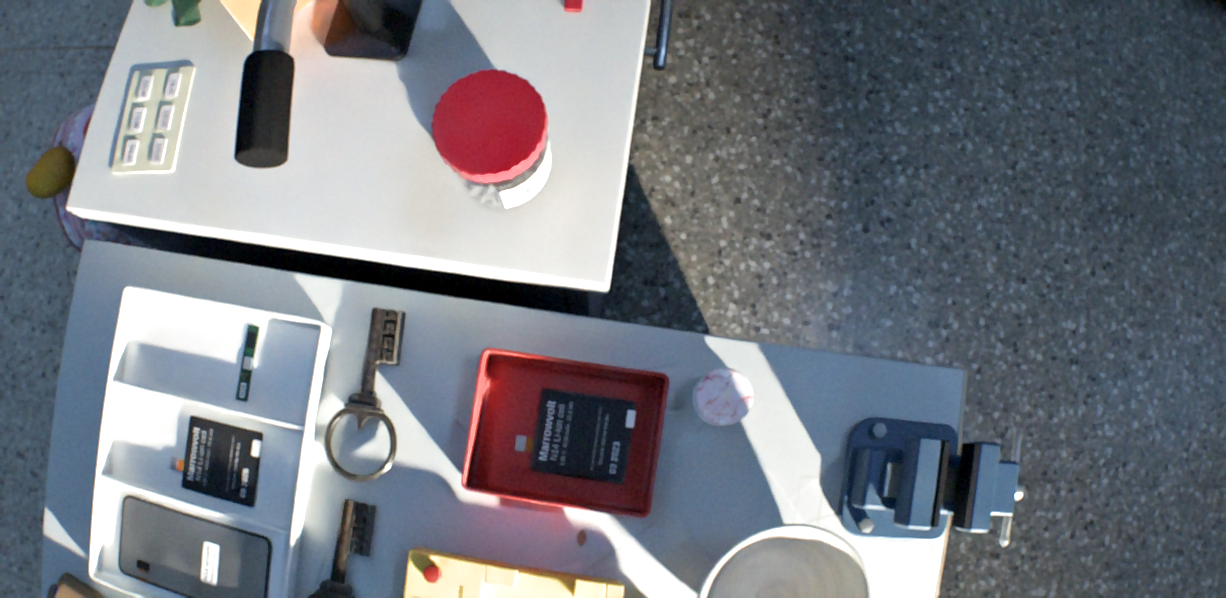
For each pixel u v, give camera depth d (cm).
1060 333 144.0
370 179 55.8
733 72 153.8
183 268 58.7
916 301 145.3
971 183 149.8
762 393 57.0
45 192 101.7
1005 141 151.6
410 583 52.1
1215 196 150.0
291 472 55.5
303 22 58.3
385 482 55.8
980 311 144.9
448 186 55.7
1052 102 153.6
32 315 144.8
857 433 55.4
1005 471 50.2
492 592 52.6
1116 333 143.9
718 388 54.6
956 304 145.2
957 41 155.9
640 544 55.0
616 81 57.1
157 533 54.2
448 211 55.3
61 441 56.0
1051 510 137.3
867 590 47.3
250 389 56.6
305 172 55.9
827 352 57.5
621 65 57.4
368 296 58.3
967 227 148.1
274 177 55.9
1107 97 154.2
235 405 56.3
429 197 55.5
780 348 57.6
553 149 56.2
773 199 149.0
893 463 51.4
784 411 56.7
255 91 38.7
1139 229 148.3
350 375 57.2
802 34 155.6
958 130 151.9
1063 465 139.0
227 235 56.3
